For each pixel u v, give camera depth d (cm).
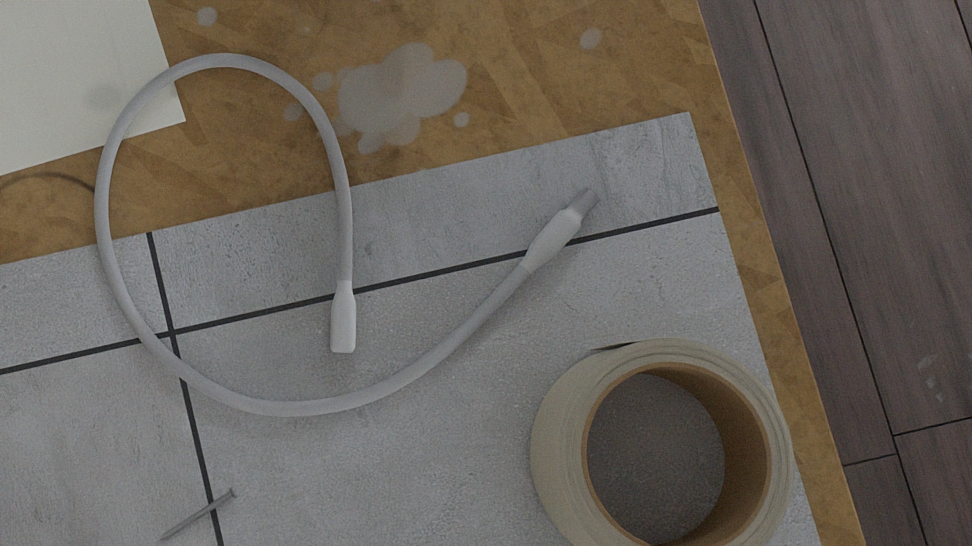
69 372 72.6
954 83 162.7
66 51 75.8
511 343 73.0
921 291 158.3
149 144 75.0
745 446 69.5
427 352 72.9
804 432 72.5
